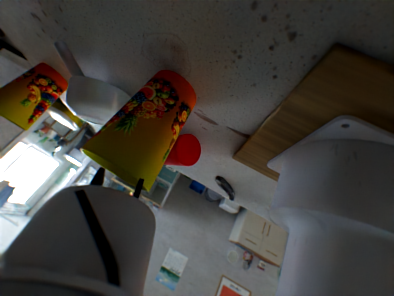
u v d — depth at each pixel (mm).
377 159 139
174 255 2608
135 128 170
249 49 149
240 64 164
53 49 307
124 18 184
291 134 191
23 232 92
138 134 168
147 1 158
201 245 2704
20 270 67
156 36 183
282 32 129
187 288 2466
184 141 300
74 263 81
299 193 156
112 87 269
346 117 144
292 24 122
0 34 441
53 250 83
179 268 2549
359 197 128
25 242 86
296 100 156
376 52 113
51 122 3552
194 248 2677
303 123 172
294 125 179
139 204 120
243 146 255
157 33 180
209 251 2682
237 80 180
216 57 170
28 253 81
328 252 135
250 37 141
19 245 85
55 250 83
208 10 140
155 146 176
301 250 149
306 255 143
